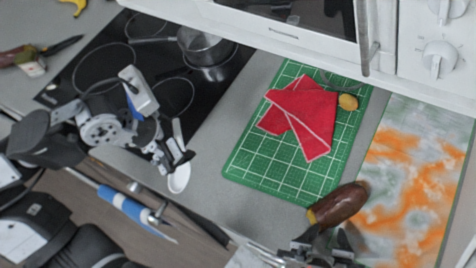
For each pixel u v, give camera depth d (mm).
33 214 609
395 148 1033
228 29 677
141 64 1299
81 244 633
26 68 1279
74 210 1913
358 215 933
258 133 1096
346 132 1073
